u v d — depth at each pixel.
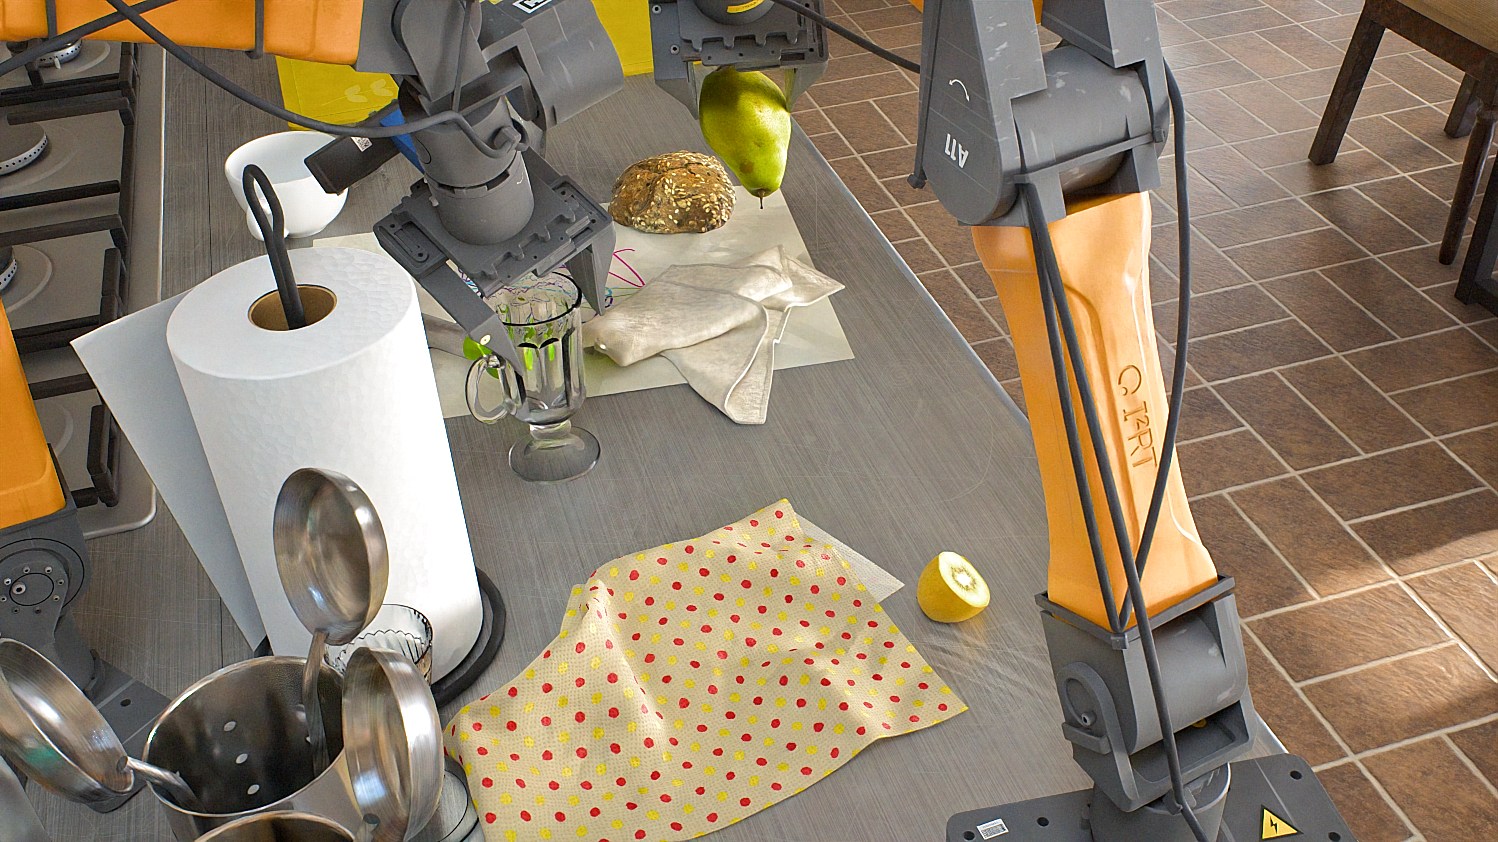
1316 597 2.190
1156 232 3.056
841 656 0.873
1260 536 2.301
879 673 0.863
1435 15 2.790
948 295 2.893
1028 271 0.632
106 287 1.164
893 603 0.912
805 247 1.260
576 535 0.974
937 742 0.823
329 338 0.734
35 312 1.212
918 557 0.944
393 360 0.744
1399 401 2.564
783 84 3.710
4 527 0.764
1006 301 0.663
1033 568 0.932
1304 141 3.352
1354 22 3.873
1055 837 0.754
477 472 1.032
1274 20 3.906
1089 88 0.616
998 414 1.063
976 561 0.939
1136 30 0.617
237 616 0.870
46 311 1.212
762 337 1.127
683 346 1.128
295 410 0.722
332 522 0.642
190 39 0.701
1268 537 2.299
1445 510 2.334
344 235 1.308
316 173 0.907
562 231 0.889
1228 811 0.764
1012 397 2.616
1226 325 2.772
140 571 0.962
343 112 1.502
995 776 0.802
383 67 0.749
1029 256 0.624
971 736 0.825
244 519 0.778
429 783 0.517
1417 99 3.498
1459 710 2.010
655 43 0.940
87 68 1.609
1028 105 0.605
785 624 0.890
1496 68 2.660
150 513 1.001
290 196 1.251
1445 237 2.883
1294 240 3.008
